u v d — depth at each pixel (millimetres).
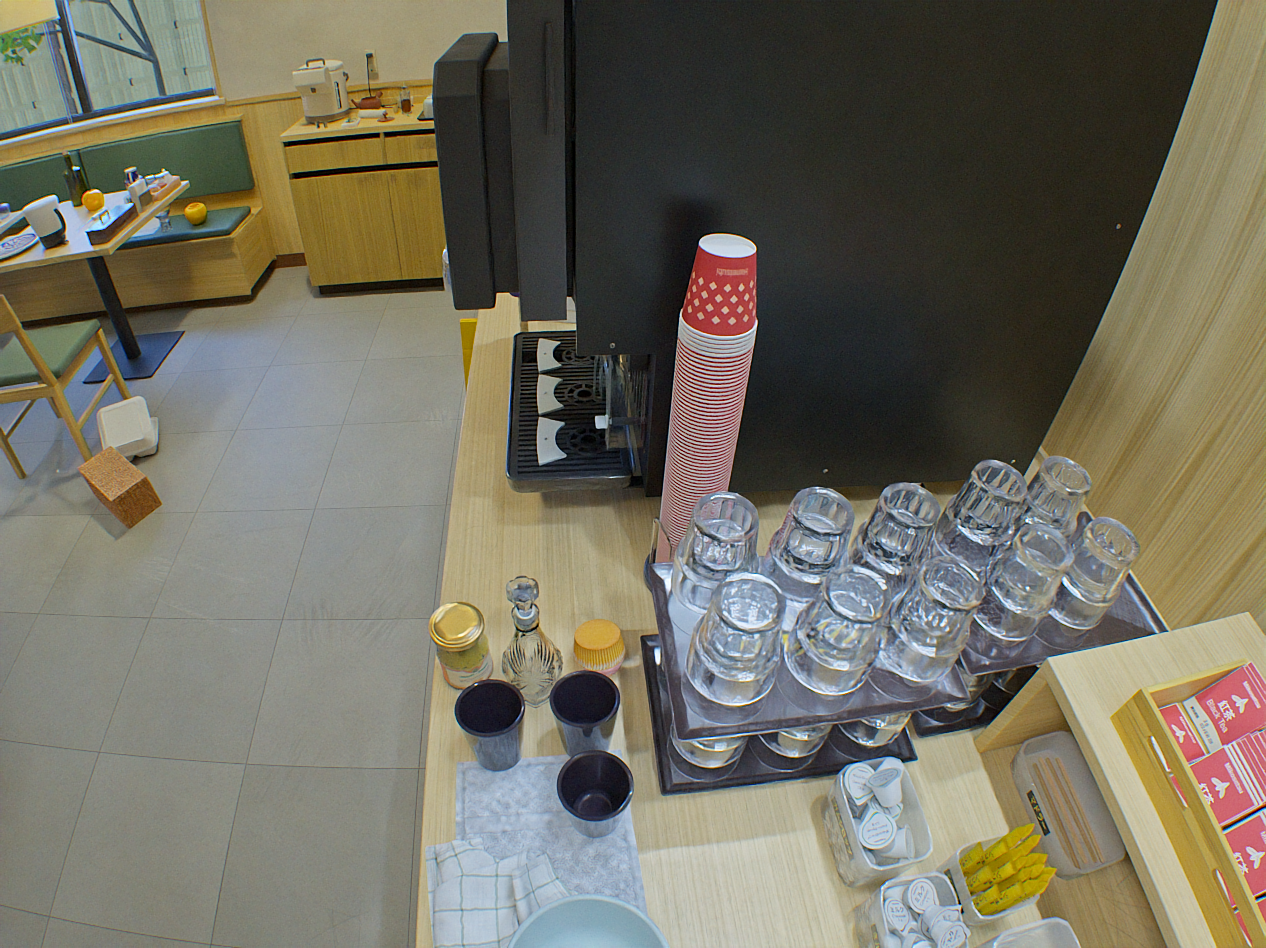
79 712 1489
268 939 1148
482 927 551
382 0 2668
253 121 2952
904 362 800
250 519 2073
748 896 594
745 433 856
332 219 2936
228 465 2267
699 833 645
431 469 2286
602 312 722
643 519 988
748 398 818
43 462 2239
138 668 1617
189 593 1830
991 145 616
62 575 1833
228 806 1364
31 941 1025
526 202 631
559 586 891
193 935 1125
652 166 618
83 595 1784
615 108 577
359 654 1722
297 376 2696
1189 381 767
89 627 1698
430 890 587
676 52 546
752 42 543
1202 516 751
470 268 712
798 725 581
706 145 607
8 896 1086
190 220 2880
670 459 751
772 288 719
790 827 649
